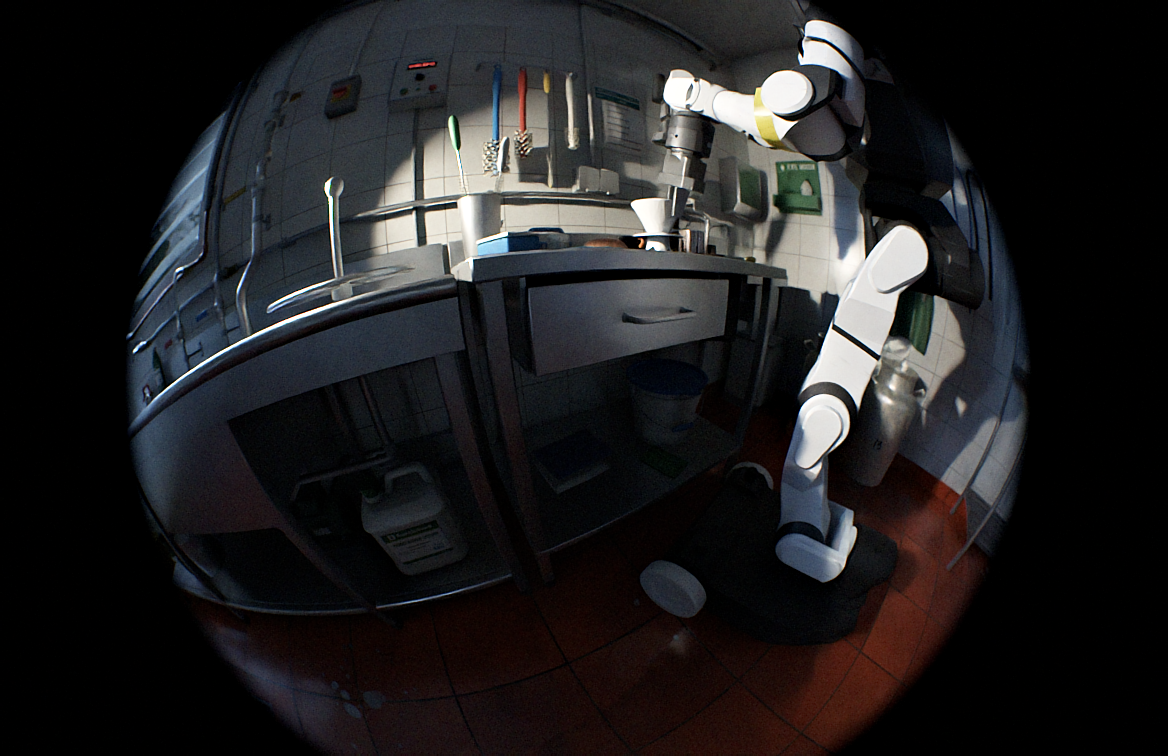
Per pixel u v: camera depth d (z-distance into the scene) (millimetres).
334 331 253
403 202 600
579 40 530
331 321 233
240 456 202
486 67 493
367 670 318
